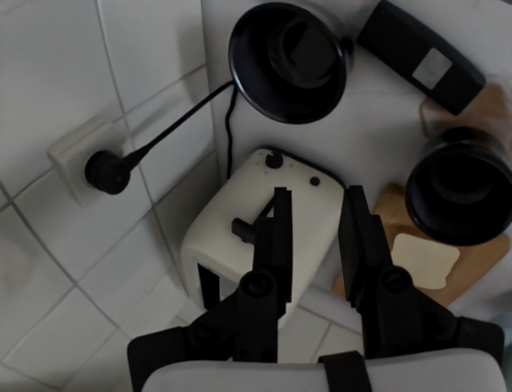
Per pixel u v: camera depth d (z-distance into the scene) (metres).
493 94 0.236
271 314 0.083
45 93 0.234
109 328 0.414
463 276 0.357
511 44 0.199
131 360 0.080
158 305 0.524
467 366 0.053
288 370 0.064
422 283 0.393
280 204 0.116
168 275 0.522
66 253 0.309
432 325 0.075
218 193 0.391
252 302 0.087
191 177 0.488
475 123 0.264
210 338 0.083
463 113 0.267
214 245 0.330
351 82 0.326
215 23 0.375
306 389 0.059
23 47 0.199
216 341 0.083
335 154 0.397
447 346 0.072
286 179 0.393
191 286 0.437
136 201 0.392
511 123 0.238
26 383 0.276
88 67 0.265
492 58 0.219
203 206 0.552
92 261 0.350
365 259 0.093
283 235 0.104
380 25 0.251
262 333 0.079
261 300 0.088
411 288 0.083
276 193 0.121
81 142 0.256
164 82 0.364
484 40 0.215
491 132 0.257
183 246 0.354
